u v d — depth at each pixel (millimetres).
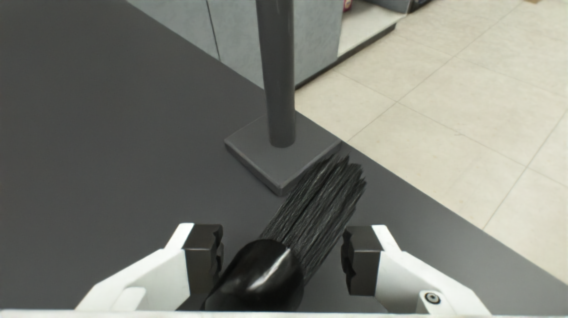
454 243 163
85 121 245
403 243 164
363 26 1780
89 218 183
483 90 1519
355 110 1458
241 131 212
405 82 1591
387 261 88
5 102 267
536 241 985
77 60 310
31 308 150
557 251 961
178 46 321
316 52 1415
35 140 232
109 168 210
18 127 243
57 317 57
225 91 264
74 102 262
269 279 81
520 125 1343
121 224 180
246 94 260
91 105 259
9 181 206
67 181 203
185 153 216
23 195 197
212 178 200
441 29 1956
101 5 405
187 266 93
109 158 216
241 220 178
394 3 1873
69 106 259
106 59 309
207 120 239
